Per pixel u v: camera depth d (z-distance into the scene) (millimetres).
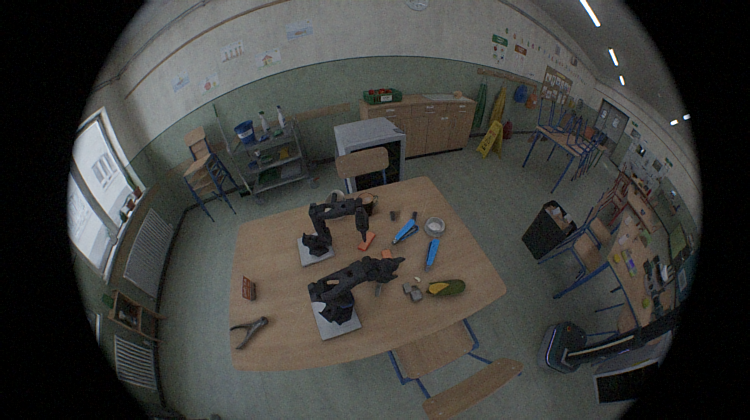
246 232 839
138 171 908
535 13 1266
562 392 487
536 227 1370
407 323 567
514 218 1806
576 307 995
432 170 2403
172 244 1511
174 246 1527
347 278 425
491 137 2432
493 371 416
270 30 1077
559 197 2029
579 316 922
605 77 2162
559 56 2001
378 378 904
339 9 1165
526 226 1719
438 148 2549
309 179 2055
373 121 1509
